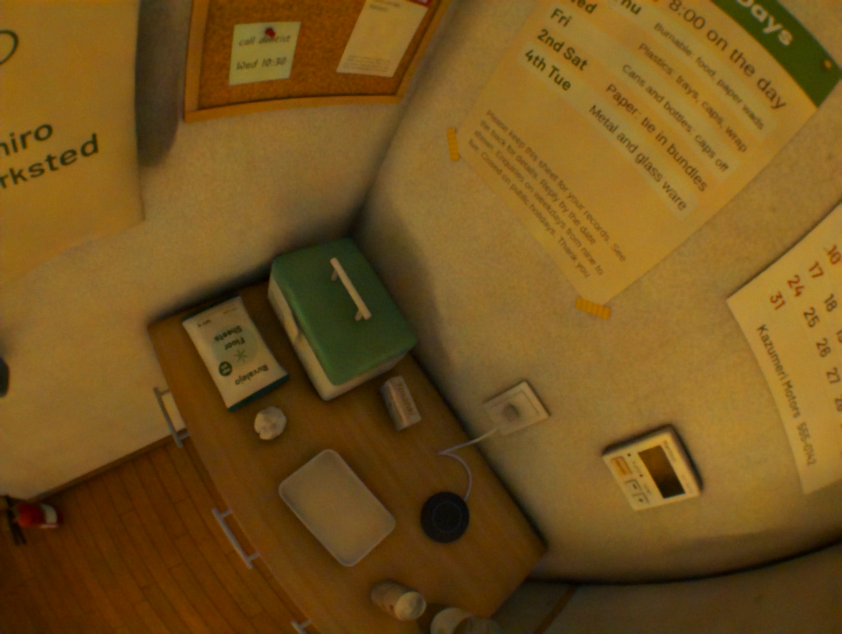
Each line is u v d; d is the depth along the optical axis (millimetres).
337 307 560
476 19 360
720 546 297
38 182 180
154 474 1042
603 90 293
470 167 470
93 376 546
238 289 663
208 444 485
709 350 294
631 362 380
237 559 1005
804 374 197
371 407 623
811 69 106
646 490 380
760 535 242
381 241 680
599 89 296
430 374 709
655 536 393
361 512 517
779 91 147
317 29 300
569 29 285
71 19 114
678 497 339
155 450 1088
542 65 330
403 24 348
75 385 521
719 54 180
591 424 452
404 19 341
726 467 291
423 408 658
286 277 552
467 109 434
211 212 456
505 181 435
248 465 494
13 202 173
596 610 430
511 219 452
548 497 561
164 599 803
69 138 180
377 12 315
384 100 450
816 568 127
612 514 456
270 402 560
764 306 229
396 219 626
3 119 121
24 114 135
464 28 379
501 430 592
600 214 354
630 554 438
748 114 185
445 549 528
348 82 393
